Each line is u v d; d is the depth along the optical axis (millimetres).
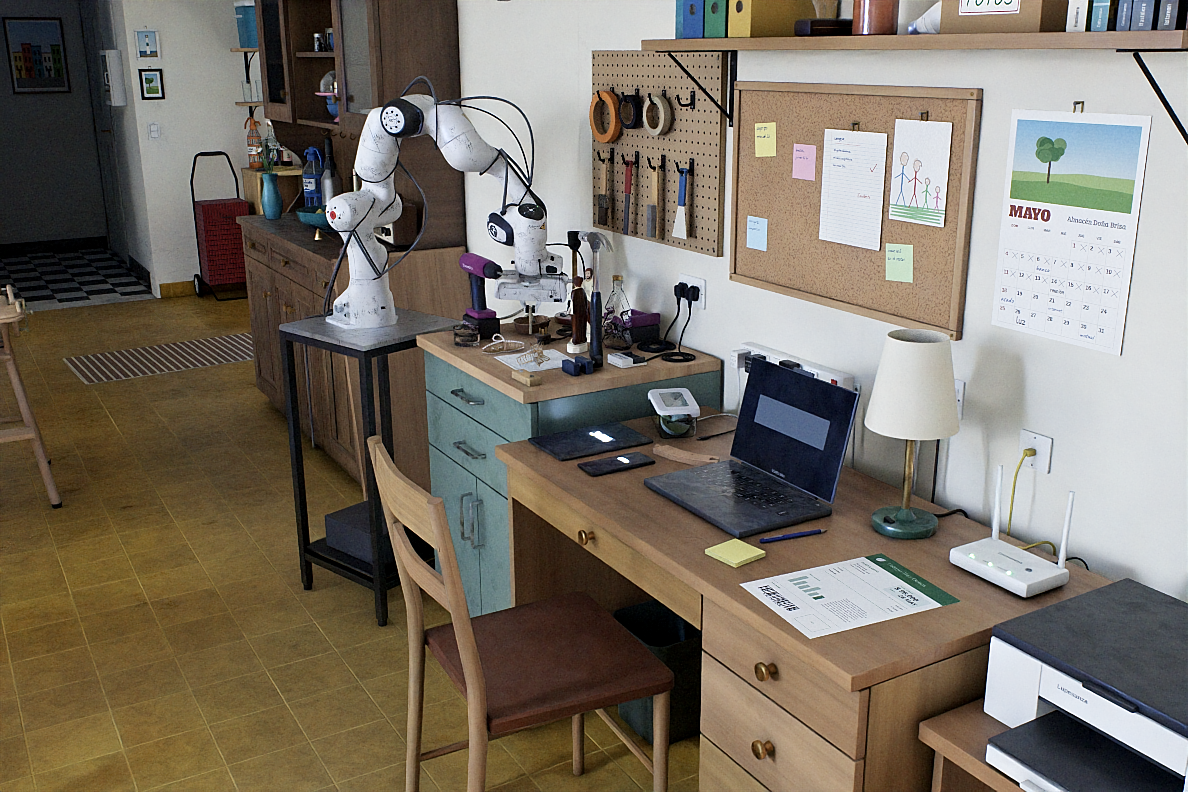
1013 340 2169
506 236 3080
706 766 2108
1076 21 1734
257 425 5239
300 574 3746
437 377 3200
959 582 1970
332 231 4832
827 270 2567
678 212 2964
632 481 2440
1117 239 1945
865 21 2155
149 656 3245
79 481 4571
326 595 3601
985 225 2185
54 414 5418
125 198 8818
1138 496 1989
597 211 3382
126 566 3813
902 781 1802
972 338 2255
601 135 3231
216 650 3275
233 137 7943
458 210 4226
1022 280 2126
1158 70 1840
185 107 7739
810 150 2554
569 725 2900
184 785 2674
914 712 1775
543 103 3608
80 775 2714
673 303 3146
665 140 3024
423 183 4132
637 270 3280
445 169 4161
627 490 2391
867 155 2402
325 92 4726
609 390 2816
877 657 1731
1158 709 1518
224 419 5327
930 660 1763
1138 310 1935
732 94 2777
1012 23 1829
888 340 2084
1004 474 2237
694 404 2701
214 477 4604
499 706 2141
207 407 5508
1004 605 1888
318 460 4786
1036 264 2094
